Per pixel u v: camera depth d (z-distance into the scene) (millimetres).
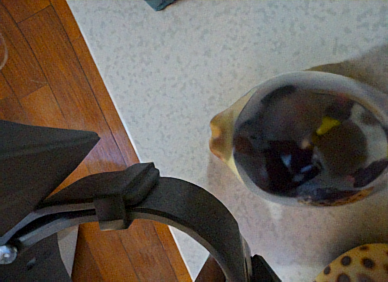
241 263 57
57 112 1124
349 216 103
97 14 114
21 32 1100
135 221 1120
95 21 115
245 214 113
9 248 57
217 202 70
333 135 61
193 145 113
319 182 64
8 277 66
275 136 66
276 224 111
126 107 118
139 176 61
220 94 107
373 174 64
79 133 55
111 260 1180
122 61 115
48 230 56
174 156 116
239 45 103
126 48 113
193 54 107
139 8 109
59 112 1122
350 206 103
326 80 70
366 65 94
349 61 95
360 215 102
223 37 104
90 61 1052
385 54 93
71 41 1058
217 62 106
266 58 101
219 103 108
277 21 98
